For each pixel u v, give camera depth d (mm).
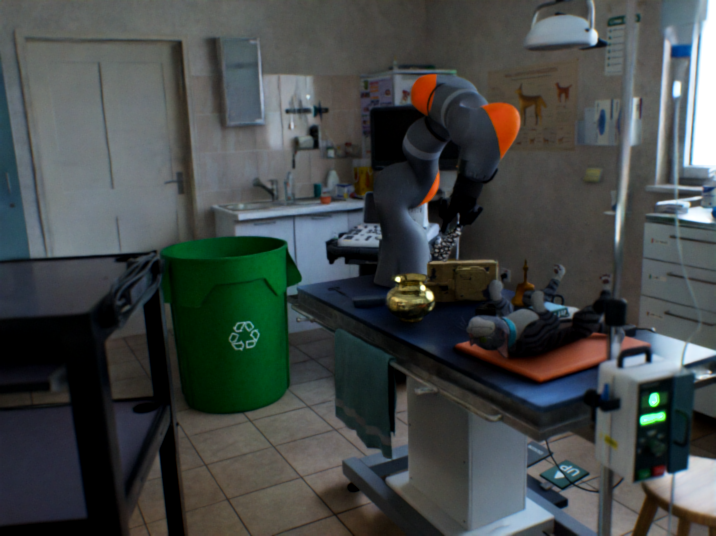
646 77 3387
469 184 1773
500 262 4606
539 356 1623
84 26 3924
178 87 4343
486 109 1710
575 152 3872
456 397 1545
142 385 3618
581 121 3763
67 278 1398
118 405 1691
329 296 2330
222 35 4310
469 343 1736
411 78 4465
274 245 3483
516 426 1412
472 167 1746
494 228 4612
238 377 3164
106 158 4227
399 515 2154
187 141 4395
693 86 3276
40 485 1320
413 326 1952
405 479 2326
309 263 4393
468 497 1992
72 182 4159
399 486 2282
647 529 1682
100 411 1133
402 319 1991
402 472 2616
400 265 2404
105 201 4258
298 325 4445
